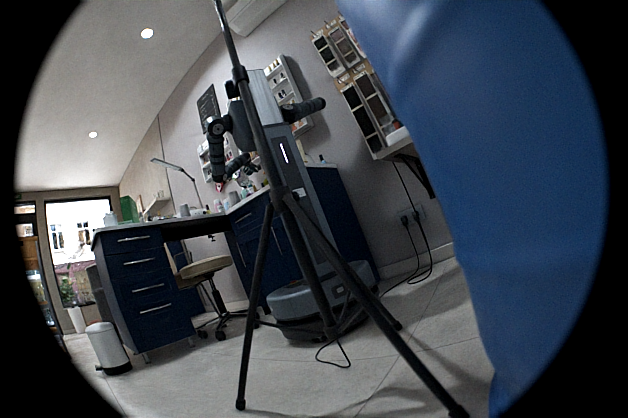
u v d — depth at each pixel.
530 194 0.117
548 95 0.090
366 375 0.529
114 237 1.135
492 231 0.158
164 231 1.574
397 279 1.409
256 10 1.865
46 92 1.553
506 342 0.151
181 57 2.423
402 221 1.426
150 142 3.287
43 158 2.331
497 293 0.162
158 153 3.118
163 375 0.795
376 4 0.187
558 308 0.097
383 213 1.538
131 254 1.182
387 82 0.252
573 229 0.089
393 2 0.166
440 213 1.350
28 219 2.490
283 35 1.886
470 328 0.520
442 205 0.250
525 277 0.125
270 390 0.581
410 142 0.995
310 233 0.479
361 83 1.475
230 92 1.343
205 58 2.484
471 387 0.301
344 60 1.574
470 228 0.188
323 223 1.034
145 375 0.792
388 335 0.344
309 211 1.026
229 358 0.945
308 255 0.540
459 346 0.468
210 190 2.441
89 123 2.482
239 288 2.297
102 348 0.800
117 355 0.845
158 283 1.245
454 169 0.186
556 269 0.099
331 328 0.498
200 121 2.513
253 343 1.105
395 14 0.172
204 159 2.397
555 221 0.102
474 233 0.183
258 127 0.592
